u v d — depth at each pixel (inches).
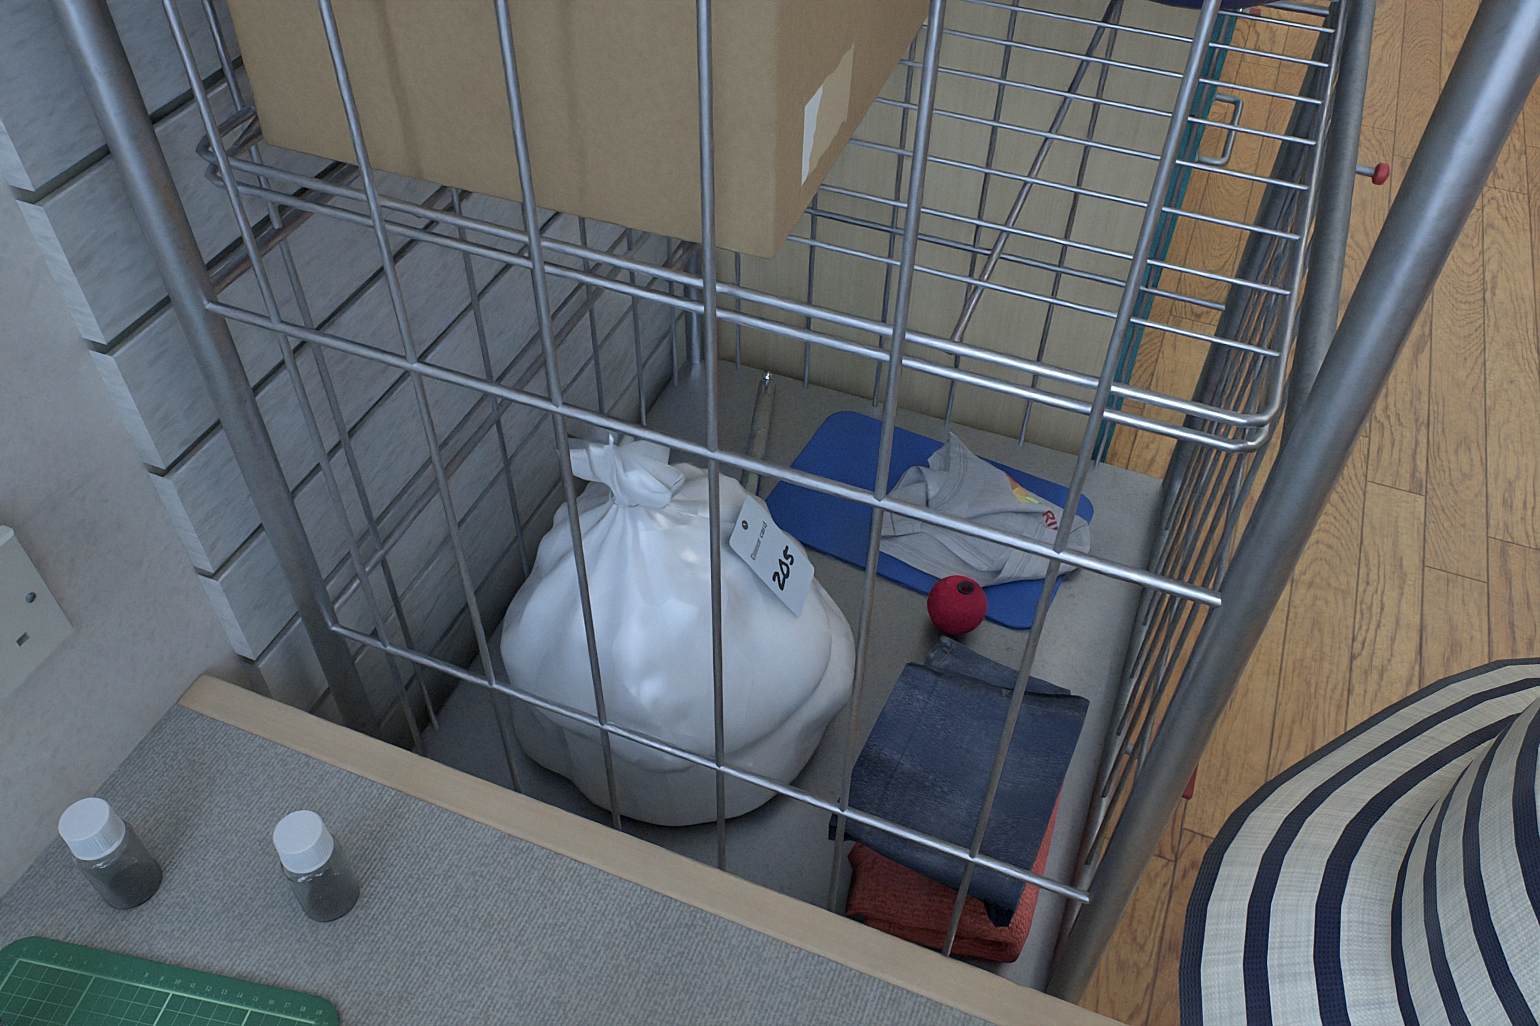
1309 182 25.64
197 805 32.18
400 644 43.97
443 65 22.62
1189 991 15.52
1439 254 16.37
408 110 23.70
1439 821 14.44
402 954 29.52
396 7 22.11
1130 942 47.25
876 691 47.23
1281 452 21.79
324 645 36.68
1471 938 12.76
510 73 20.38
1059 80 47.76
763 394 57.50
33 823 30.65
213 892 30.52
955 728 40.68
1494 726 17.20
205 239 29.60
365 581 33.81
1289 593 59.62
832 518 53.30
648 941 29.86
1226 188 85.02
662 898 30.63
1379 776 17.03
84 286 26.65
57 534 28.79
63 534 28.96
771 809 43.62
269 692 37.38
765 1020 28.59
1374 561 61.17
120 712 32.46
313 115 24.73
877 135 52.34
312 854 28.11
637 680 36.71
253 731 33.73
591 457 35.15
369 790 32.58
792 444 56.75
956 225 53.86
